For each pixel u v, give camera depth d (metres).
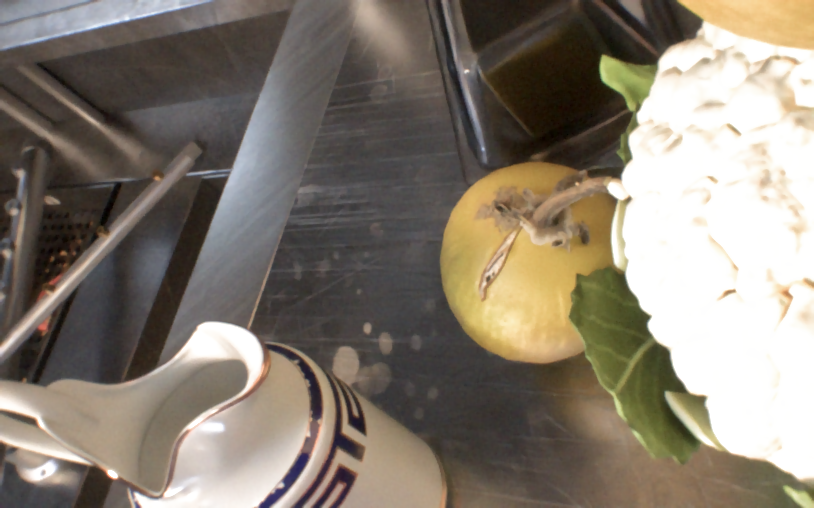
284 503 0.317
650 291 0.269
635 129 0.300
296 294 0.472
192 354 0.346
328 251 0.474
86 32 0.712
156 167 0.876
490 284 0.331
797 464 0.248
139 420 0.354
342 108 0.518
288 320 0.467
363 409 0.347
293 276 0.479
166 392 0.359
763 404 0.244
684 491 0.332
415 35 0.515
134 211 0.705
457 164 0.457
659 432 0.275
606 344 0.294
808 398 0.227
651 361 0.298
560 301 0.328
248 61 0.813
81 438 0.336
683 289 0.256
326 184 0.497
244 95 0.857
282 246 0.493
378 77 0.515
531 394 0.380
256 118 0.560
